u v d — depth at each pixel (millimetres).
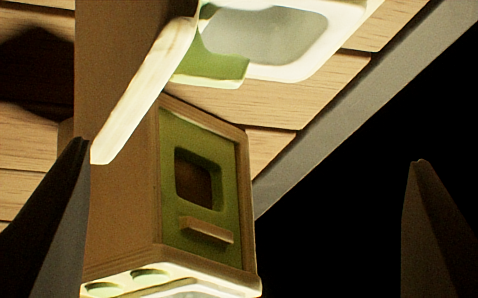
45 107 553
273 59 308
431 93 2243
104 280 516
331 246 3191
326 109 571
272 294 3150
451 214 158
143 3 237
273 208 2862
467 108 2318
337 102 561
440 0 469
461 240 151
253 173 648
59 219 151
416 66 525
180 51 230
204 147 556
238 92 544
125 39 249
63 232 153
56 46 492
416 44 504
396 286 3318
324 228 3032
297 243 3150
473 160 2599
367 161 2579
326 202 2833
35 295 139
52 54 499
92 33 284
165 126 535
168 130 536
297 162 634
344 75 532
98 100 270
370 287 3282
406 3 470
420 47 507
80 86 292
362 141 2464
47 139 588
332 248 3210
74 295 167
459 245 150
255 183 665
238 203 569
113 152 279
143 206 508
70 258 161
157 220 506
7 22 470
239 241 557
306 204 2844
